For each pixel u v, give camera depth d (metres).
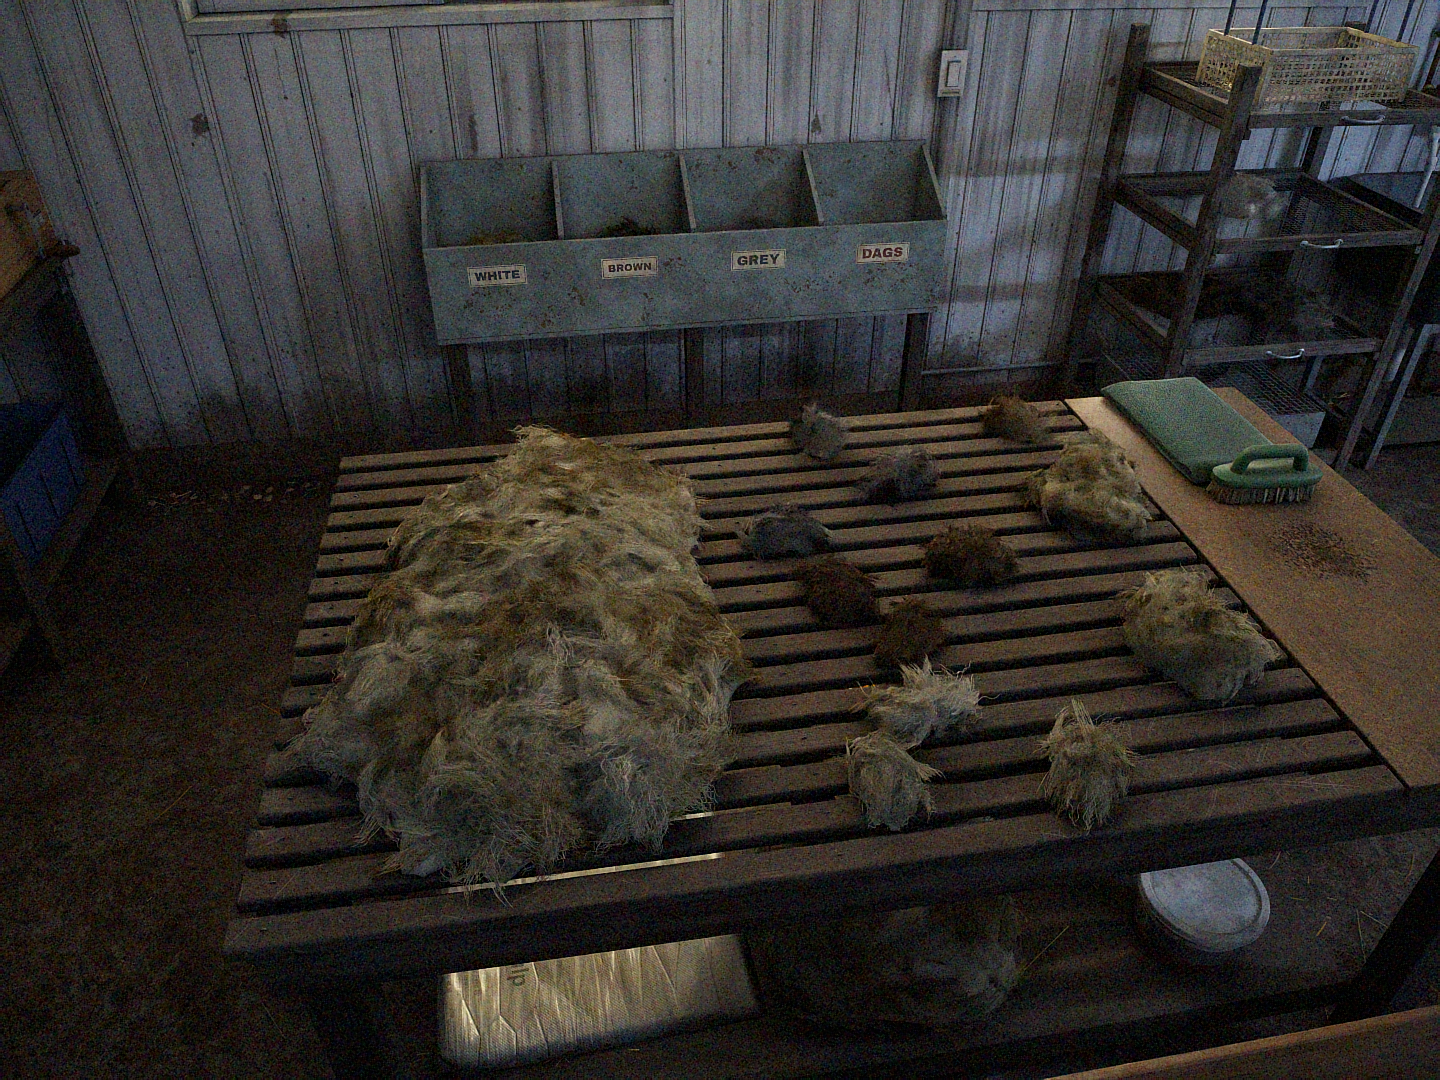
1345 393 3.707
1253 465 1.654
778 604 1.460
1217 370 3.262
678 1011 1.606
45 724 2.381
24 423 2.787
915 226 2.818
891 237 2.826
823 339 3.269
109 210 2.707
